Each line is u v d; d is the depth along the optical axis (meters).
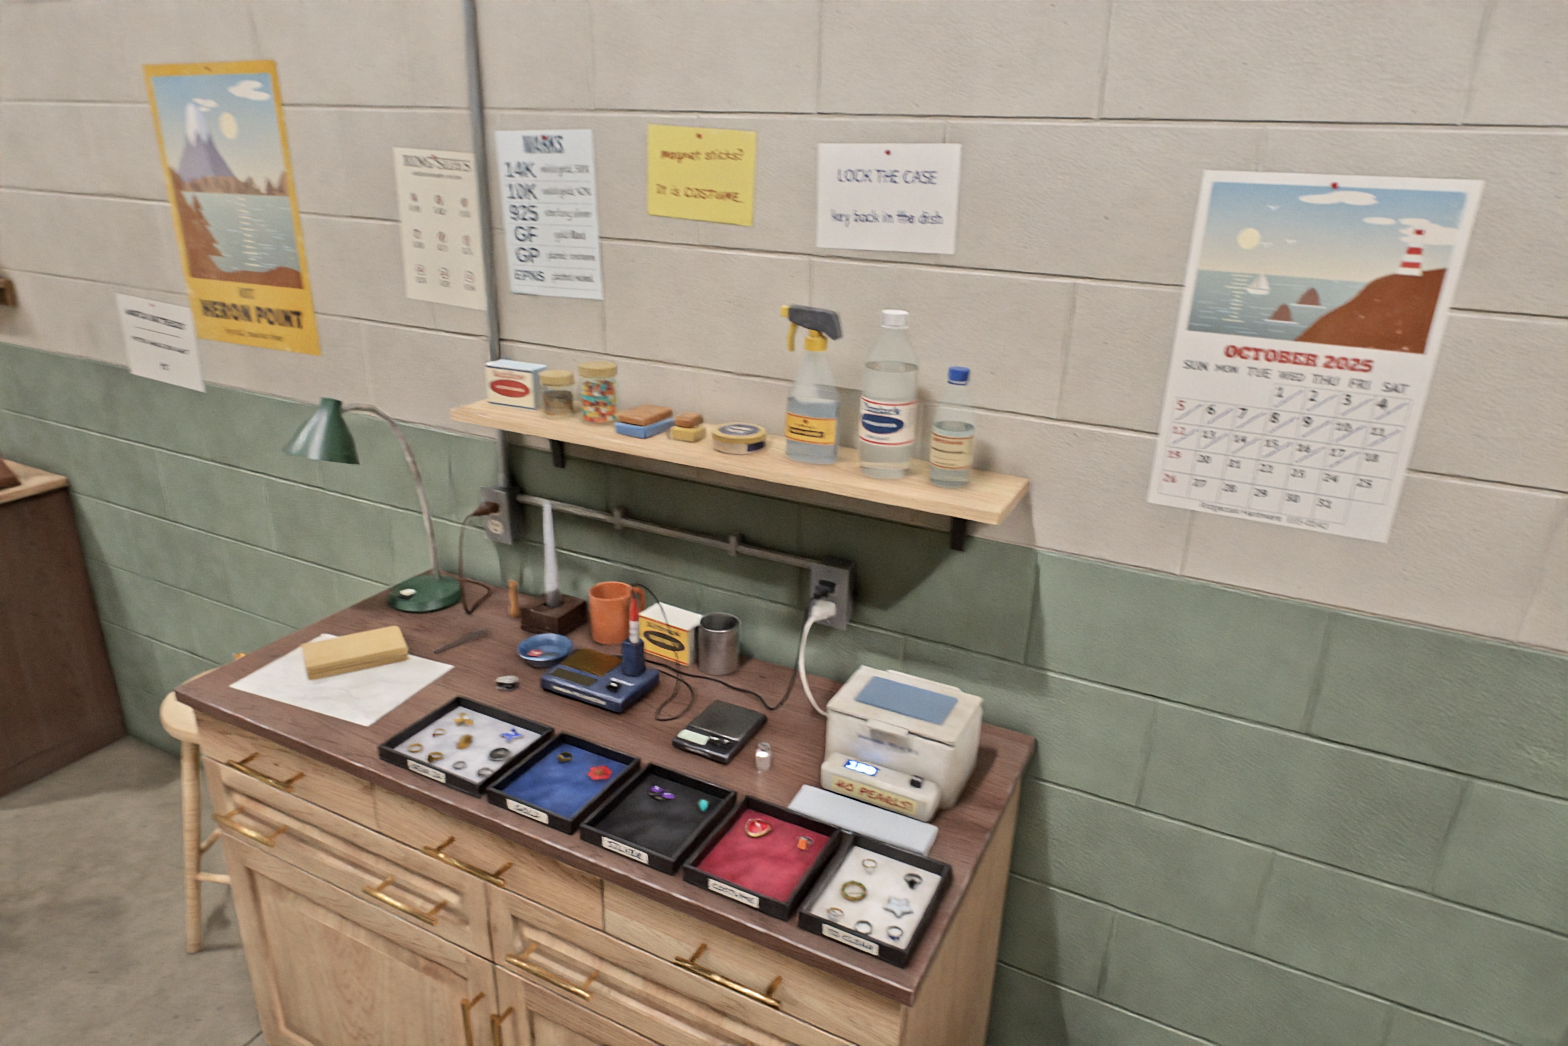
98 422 2.596
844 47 1.406
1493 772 1.314
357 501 2.213
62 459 2.738
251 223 2.085
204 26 1.969
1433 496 1.245
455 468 2.036
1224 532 1.375
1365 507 1.283
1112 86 1.266
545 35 1.621
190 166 2.116
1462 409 1.202
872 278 1.495
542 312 1.805
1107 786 1.581
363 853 1.589
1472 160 1.123
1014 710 1.615
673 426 1.611
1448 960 1.419
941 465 1.414
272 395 2.233
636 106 1.586
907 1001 1.121
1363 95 1.150
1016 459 1.480
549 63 1.634
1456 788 1.341
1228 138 1.225
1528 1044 1.404
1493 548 1.233
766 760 1.487
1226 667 1.433
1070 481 1.453
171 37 2.022
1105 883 1.639
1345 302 1.222
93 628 2.908
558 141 1.672
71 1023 2.089
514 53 1.659
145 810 2.739
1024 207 1.362
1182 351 1.326
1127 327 1.349
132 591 2.788
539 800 1.404
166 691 2.878
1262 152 1.214
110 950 2.275
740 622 1.819
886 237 1.463
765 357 1.621
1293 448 1.301
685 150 1.569
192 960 2.254
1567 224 1.102
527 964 1.399
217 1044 2.051
